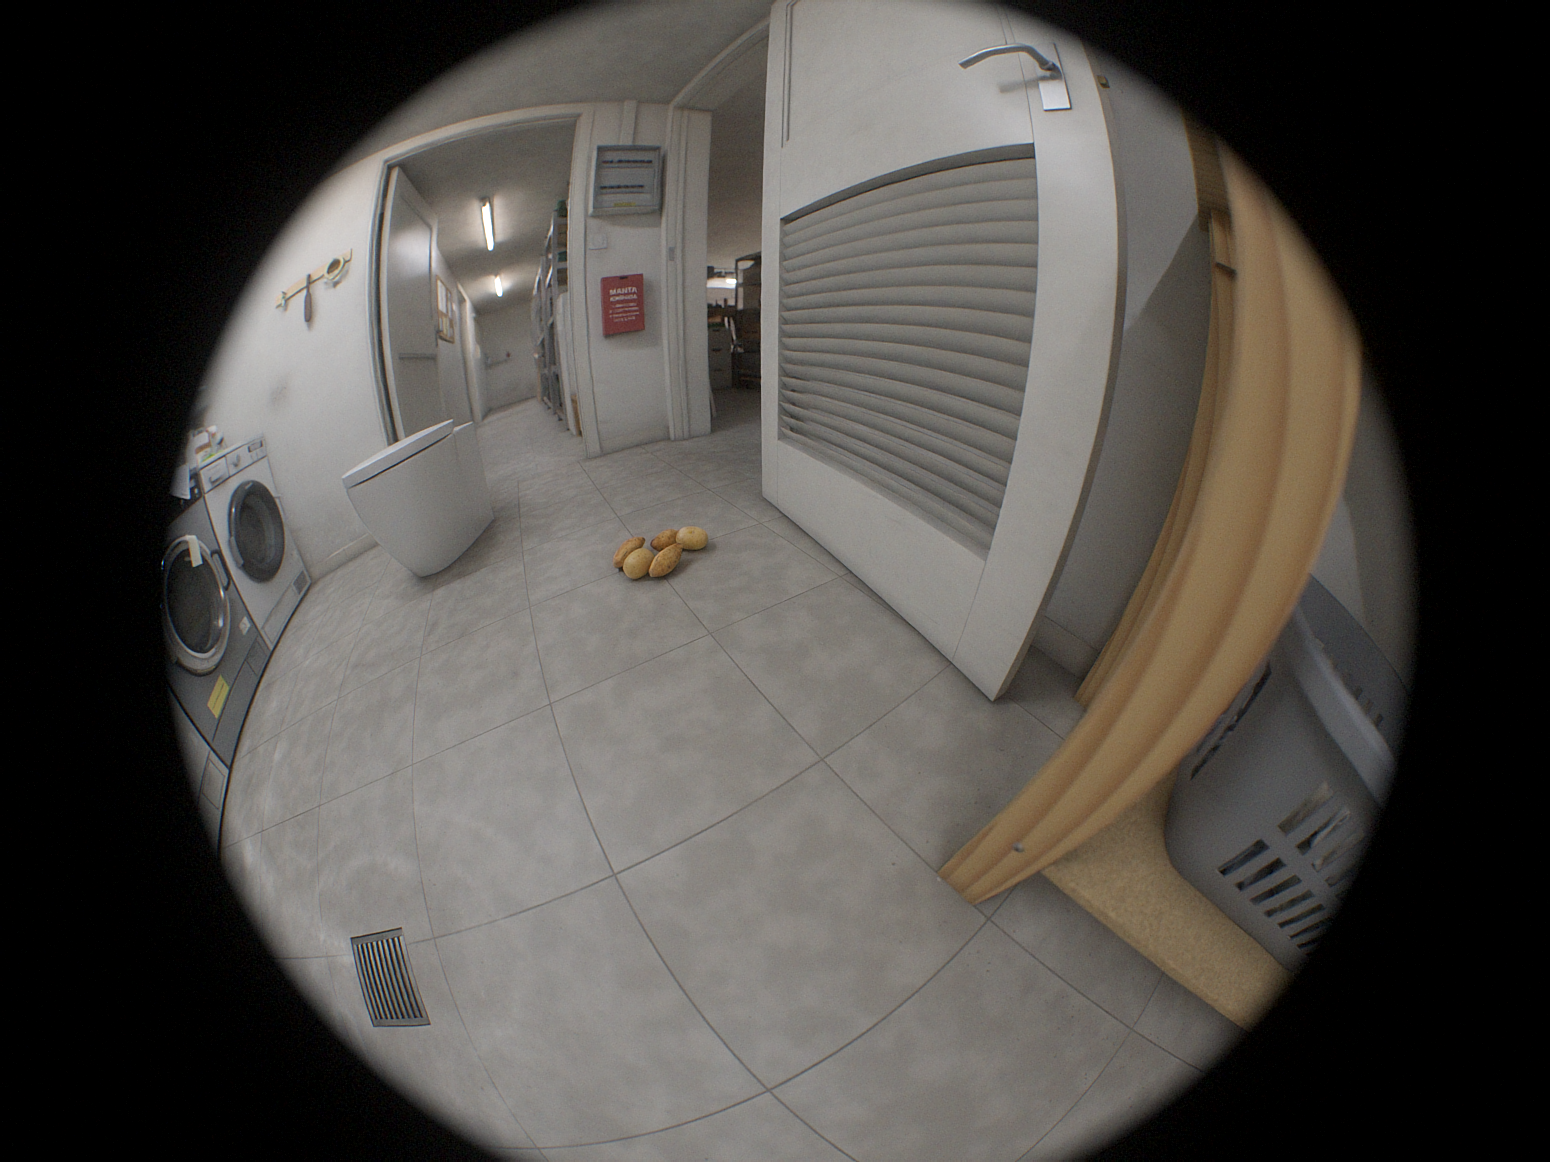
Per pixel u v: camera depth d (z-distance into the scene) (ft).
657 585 2.853
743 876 1.299
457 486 3.041
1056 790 0.726
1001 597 1.771
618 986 0.847
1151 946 0.446
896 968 0.967
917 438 2.040
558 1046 0.548
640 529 3.581
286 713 1.217
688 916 1.140
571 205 3.074
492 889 1.034
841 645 2.385
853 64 0.725
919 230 1.336
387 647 2.107
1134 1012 0.458
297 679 1.539
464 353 11.197
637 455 5.635
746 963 1.000
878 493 2.441
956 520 1.962
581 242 3.540
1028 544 1.545
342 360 2.004
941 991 0.858
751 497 4.155
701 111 2.579
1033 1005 0.704
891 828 1.469
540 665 2.152
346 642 2.066
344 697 1.601
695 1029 0.752
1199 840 0.540
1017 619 1.707
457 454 2.994
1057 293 0.945
